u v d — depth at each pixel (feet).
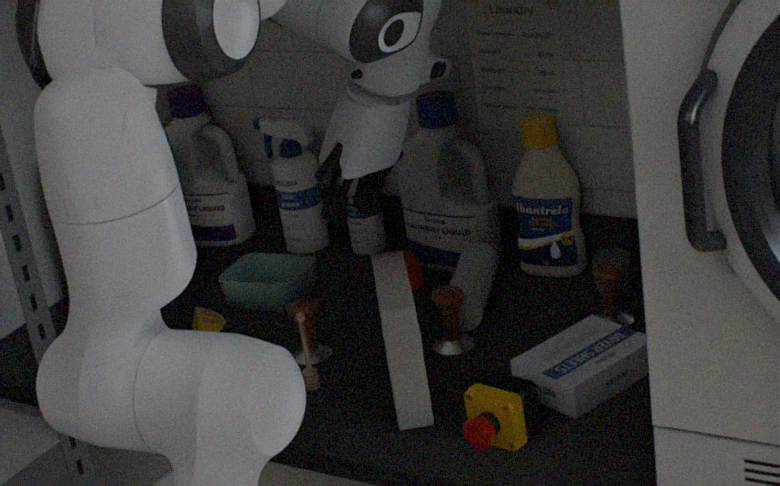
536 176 6.417
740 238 3.973
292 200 7.171
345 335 6.370
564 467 5.119
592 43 6.352
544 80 6.565
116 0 3.539
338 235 7.454
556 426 5.388
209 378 3.725
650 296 4.404
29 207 6.986
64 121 3.446
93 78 3.491
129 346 3.838
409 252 6.760
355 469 5.392
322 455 5.460
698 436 4.540
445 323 5.990
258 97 7.556
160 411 3.770
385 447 5.437
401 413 5.489
